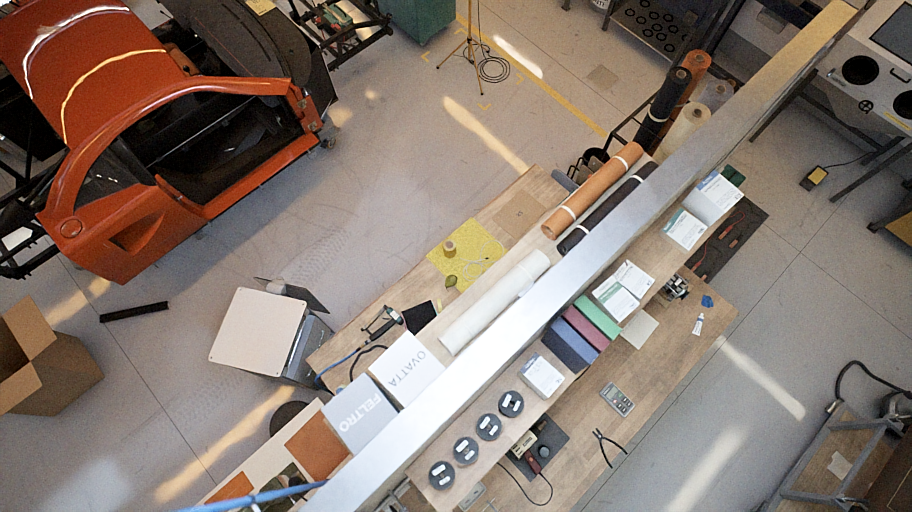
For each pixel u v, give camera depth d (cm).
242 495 261.2
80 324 369.9
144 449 338.3
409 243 400.2
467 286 292.6
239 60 340.3
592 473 255.9
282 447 270.6
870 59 328.4
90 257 295.0
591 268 172.6
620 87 464.6
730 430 350.7
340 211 409.8
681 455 343.8
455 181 422.8
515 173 426.9
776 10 374.3
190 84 297.8
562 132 444.0
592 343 182.8
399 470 174.2
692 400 358.0
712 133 195.3
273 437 272.4
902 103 336.9
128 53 299.5
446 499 185.6
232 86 310.3
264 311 287.4
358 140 436.5
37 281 381.9
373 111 448.6
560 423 264.9
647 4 480.6
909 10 342.8
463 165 428.9
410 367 174.3
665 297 288.1
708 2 389.6
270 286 291.2
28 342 298.0
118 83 290.7
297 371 303.7
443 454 191.5
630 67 474.0
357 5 443.8
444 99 455.2
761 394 360.6
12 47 302.0
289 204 411.3
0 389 287.6
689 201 229.6
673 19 473.8
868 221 416.2
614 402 265.0
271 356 277.7
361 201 413.7
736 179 336.7
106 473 332.2
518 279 202.2
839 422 327.7
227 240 398.0
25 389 286.4
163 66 298.7
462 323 194.8
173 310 375.4
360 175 423.1
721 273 395.8
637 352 280.2
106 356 361.4
